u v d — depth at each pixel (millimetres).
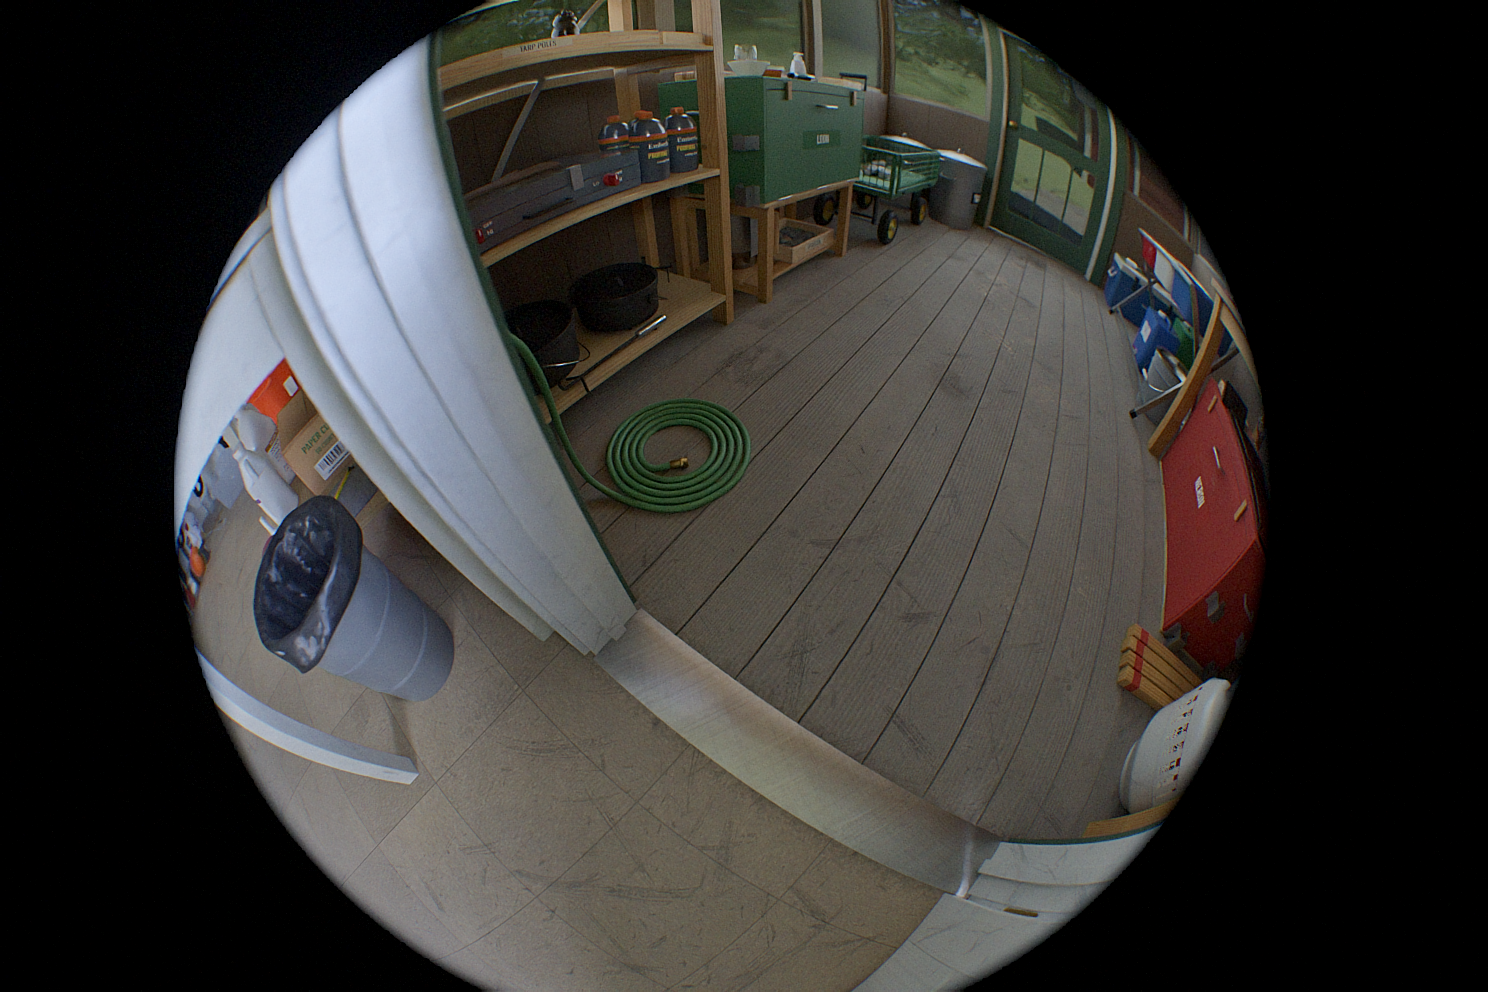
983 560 841
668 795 608
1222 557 443
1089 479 958
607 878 507
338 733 601
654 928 445
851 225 2072
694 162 912
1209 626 480
